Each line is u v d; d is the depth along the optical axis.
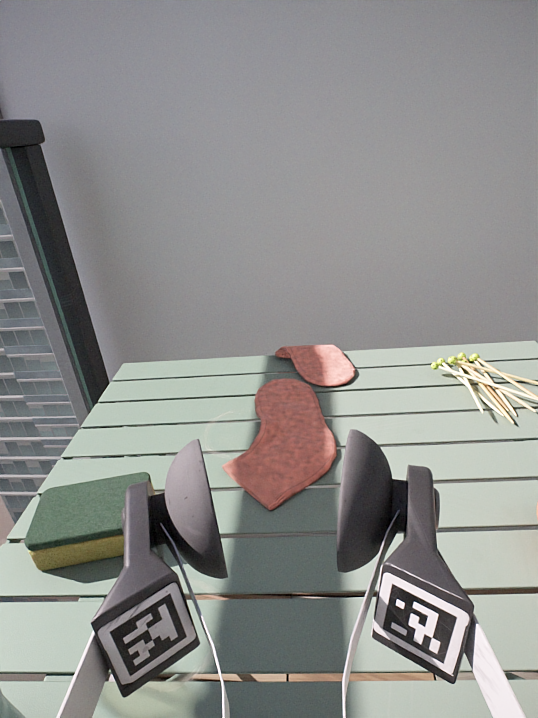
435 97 0.681
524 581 0.318
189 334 0.916
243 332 0.903
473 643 0.092
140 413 0.551
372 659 0.281
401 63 0.665
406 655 0.101
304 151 0.734
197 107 0.717
